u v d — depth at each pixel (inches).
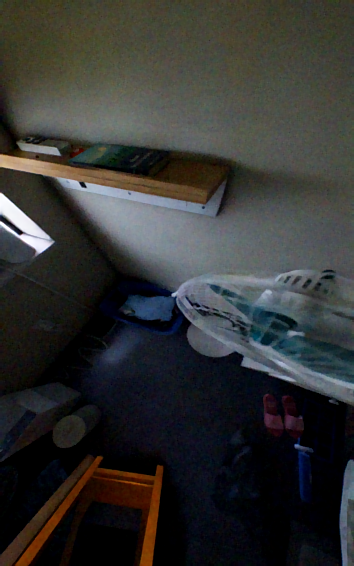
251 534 29.32
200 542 30.39
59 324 38.51
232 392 42.12
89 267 38.29
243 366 45.11
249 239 20.17
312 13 7.19
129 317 48.58
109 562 23.89
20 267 25.38
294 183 13.22
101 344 48.96
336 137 10.23
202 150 13.28
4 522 32.12
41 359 38.76
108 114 13.21
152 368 45.36
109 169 12.79
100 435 38.41
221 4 7.68
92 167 12.89
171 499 33.14
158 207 20.42
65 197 24.88
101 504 28.95
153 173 12.93
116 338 49.76
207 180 12.62
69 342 45.25
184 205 17.91
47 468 34.82
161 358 46.62
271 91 9.46
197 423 39.12
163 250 29.25
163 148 14.12
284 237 18.20
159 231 24.71
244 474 31.80
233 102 10.35
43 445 37.74
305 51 8.03
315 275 12.54
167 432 38.41
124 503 29.26
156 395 42.16
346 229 15.14
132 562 23.85
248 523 30.14
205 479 34.44
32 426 29.08
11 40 11.18
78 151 15.03
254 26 7.89
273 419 37.03
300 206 14.66
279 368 11.35
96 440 37.98
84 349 48.34
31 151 15.98
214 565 29.10
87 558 24.11
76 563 23.91
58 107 13.97
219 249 23.82
